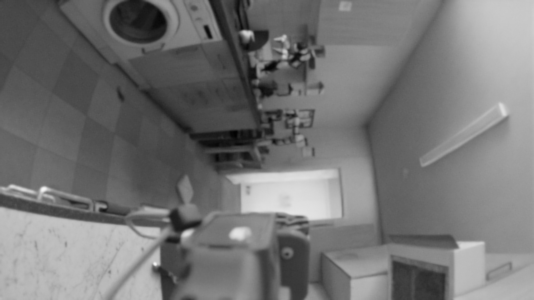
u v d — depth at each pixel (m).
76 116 1.072
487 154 1.233
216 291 0.055
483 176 1.279
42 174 0.813
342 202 3.658
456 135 1.523
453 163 1.667
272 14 1.753
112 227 0.305
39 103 0.792
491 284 0.432
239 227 0.087
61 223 0.207
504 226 1.020
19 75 0.642
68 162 1.005
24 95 0.690
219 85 1.794
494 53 1.019
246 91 1.828
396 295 0.854
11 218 0.135
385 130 3.212
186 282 0.058
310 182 5.587
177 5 1.003
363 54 2.226
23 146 0.699
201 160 3.199
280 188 5.603
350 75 2.593
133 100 1.674
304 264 0.111
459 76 1.461
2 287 0.099
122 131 1.535
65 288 0.185
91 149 1.203
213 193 3.614
